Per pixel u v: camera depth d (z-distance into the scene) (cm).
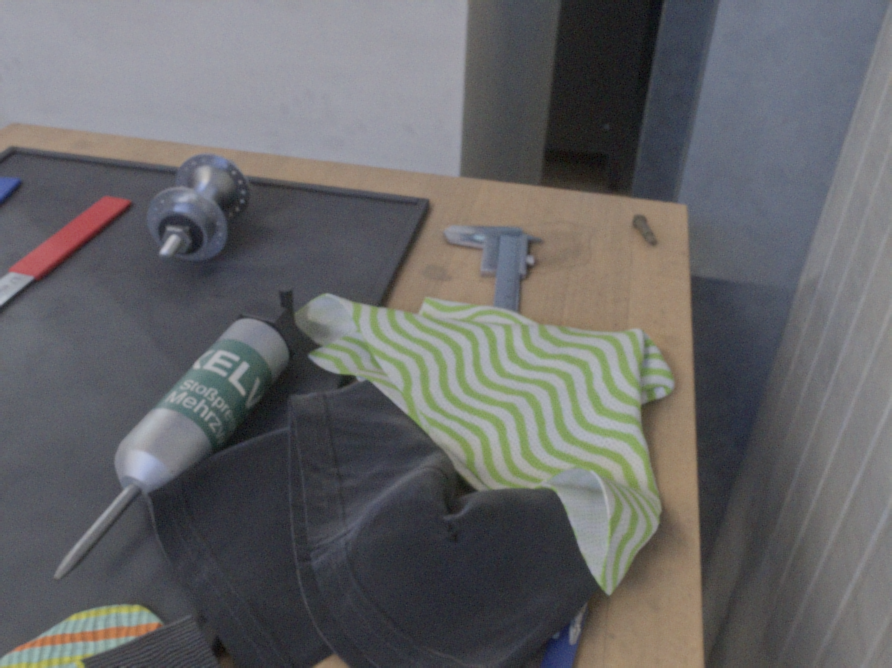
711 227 92.4
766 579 88.8
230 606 37.1
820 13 78.6
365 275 60.2
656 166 204.5
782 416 92.2
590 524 39.7
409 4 73.7
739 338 99.4
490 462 45.3
